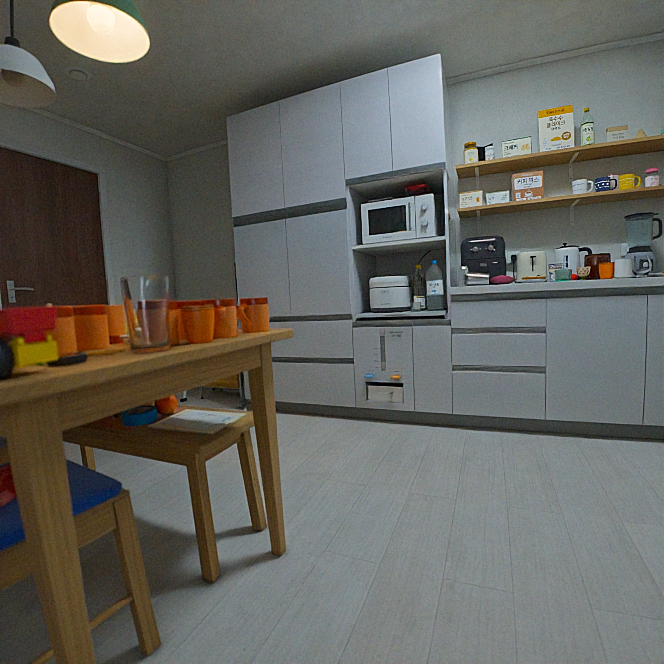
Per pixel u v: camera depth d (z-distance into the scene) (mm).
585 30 1969
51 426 538
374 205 2280
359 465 1773
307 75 2365
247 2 1716
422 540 1190
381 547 1169
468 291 2030
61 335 676
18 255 2389
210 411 1291
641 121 2074
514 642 797
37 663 611
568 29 1965
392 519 1319
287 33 1957
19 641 832
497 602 916
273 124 2425
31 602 961
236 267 2664
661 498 1299
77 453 2059
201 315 814
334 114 2249
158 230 3498
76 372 520
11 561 587
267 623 895
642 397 1762
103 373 558
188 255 3583
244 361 998
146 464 1886
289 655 804
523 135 2342
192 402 3098
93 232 2893
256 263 2591
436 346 2152
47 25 1720
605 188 2044
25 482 513
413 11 1830
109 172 3014
